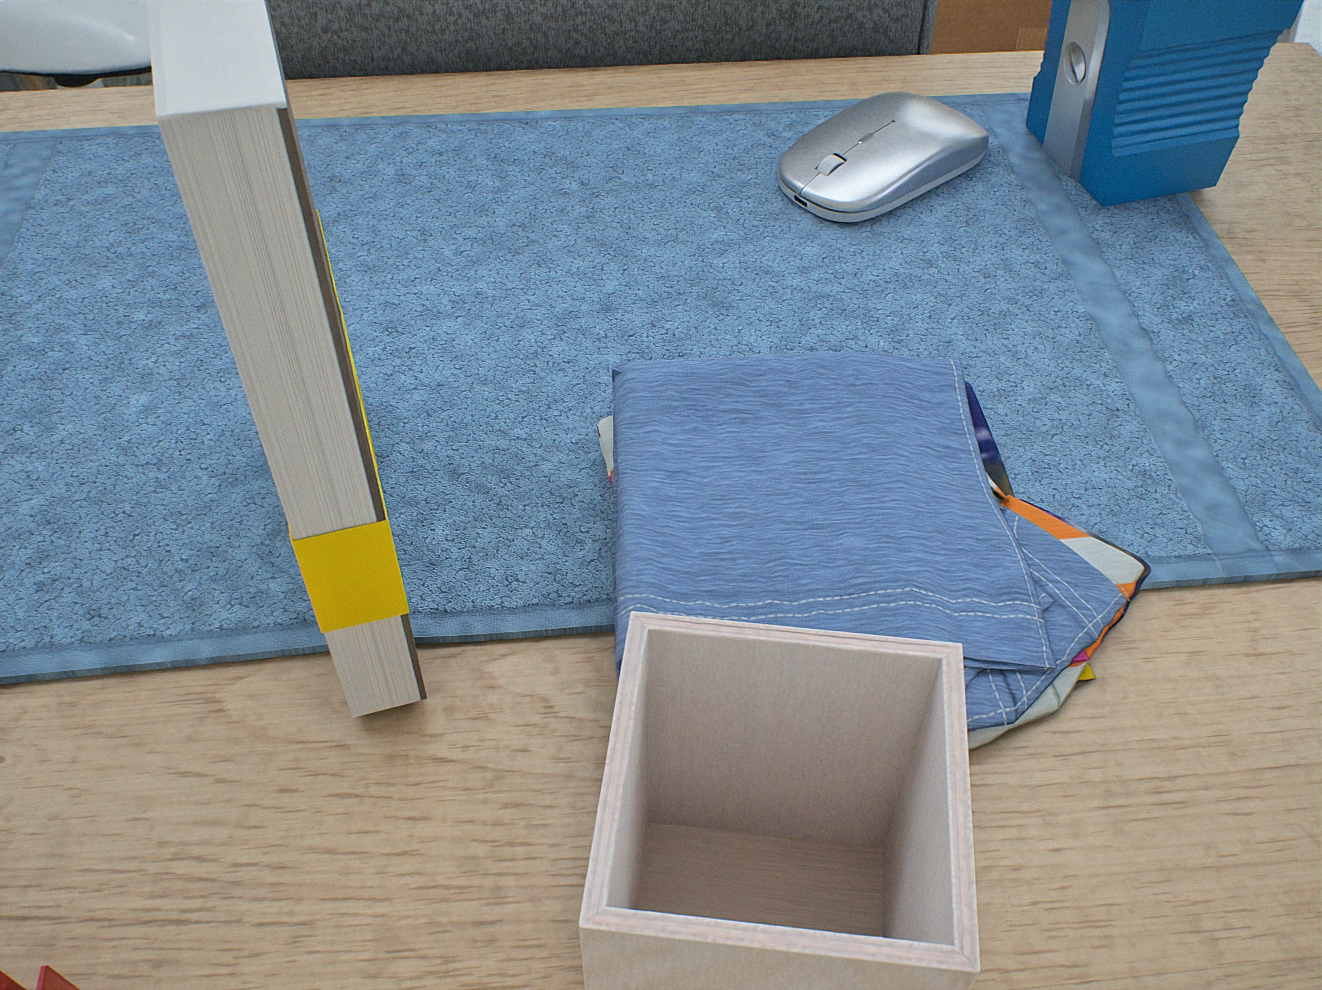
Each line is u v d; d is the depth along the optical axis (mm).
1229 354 513
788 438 440
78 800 373
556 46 680
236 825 368
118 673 404
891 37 696
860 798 344
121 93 648
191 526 442
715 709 318
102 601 418
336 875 358
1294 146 630
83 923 347
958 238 565
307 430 298
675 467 427
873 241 562
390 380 495
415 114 637
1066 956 345
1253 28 531
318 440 302
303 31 655
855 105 602
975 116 636
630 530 398
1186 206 585
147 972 338
